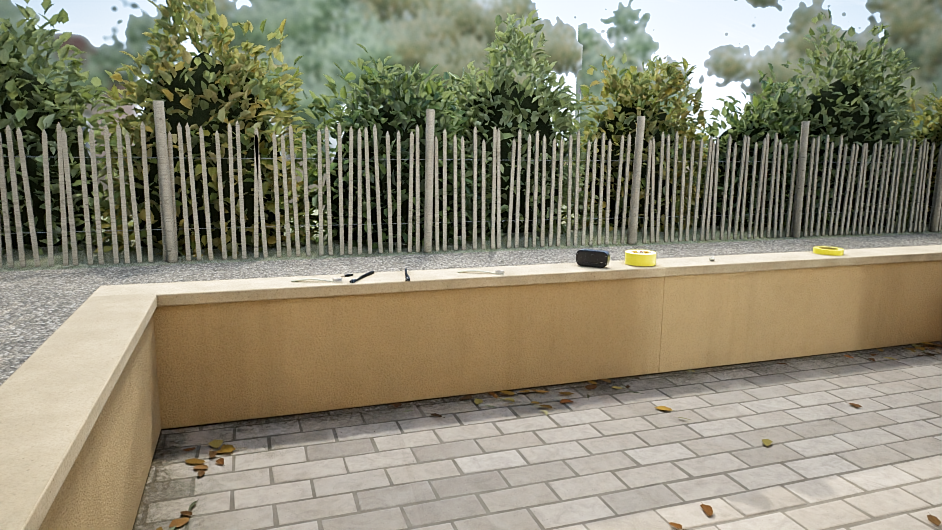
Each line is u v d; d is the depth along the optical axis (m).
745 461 1.971
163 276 4.584
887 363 2.900
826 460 1.984
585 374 2.618
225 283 2.220
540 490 1.785
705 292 2.741
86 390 1.250
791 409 2.374
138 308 1.870
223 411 2.184
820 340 2.994
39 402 1.189
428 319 2.364
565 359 2.576
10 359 2.805
